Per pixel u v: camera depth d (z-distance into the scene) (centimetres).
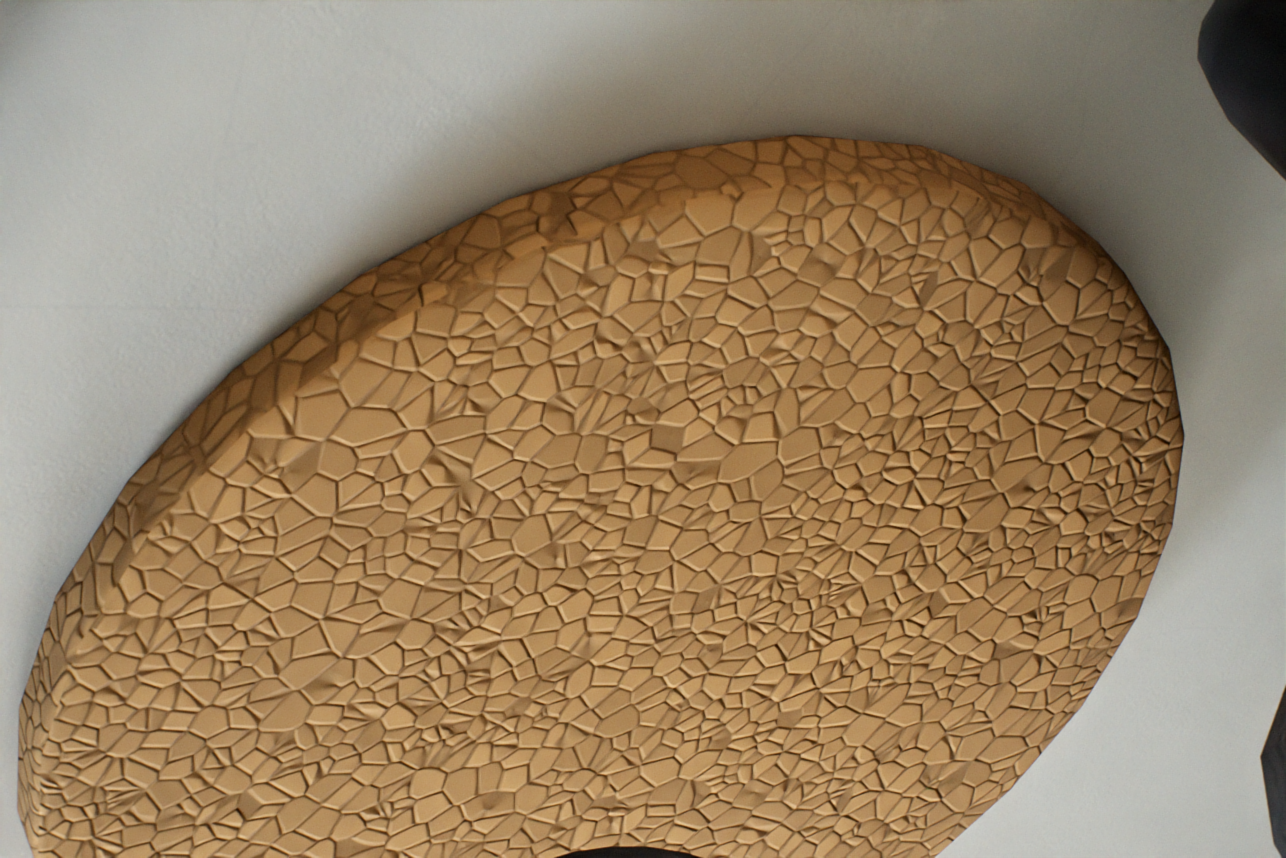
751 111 18.1
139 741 18.7
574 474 18.7
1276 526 23.9
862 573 20.8
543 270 17.4
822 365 19.0
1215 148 20.3
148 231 16.7
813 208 18.0
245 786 19.5
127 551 17.7
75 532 18.1
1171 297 21.2
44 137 16.1
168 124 16.3
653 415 18.6
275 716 19.1
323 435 17.5
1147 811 26.2
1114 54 19.2
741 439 19.2
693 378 18.6
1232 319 21.7
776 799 22.3
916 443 20.0
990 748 23.1
